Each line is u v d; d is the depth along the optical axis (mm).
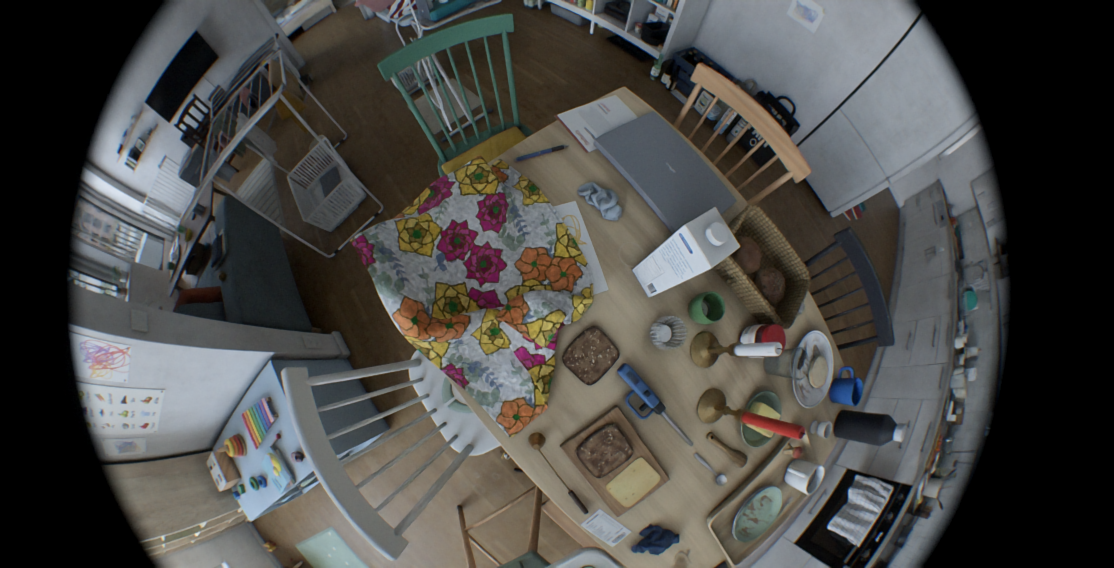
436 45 598
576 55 1657
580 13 1601
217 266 712
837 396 449
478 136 951
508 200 534
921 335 674
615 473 468
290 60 1683
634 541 442
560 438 498
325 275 1338
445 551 1035
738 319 537
